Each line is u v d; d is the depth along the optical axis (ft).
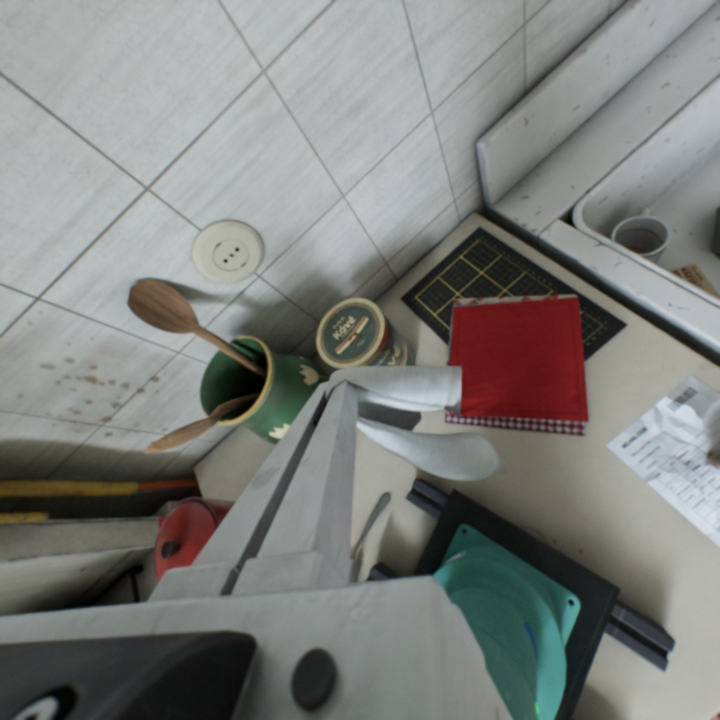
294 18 0.940
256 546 0.324
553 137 1.768
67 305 1.105
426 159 1.511
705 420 1.210
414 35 1.140
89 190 0.943
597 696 1.080
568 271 1.595
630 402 1.317
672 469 1.199
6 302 1.010
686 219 2.014
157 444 0.898
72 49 0.764
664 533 1.150
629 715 1.040
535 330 1.531
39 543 1.345
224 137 1.035
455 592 0.995
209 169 1.070
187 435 0.962
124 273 1.136
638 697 1.045
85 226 0.992
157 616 0.206
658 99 1.715
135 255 1.118
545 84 1.529
